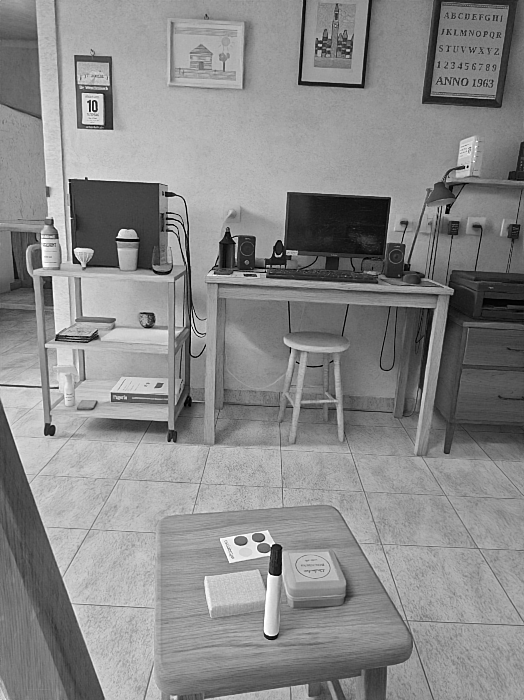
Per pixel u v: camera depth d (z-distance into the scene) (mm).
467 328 2006
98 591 1303
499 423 2113
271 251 2447
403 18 2173
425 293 1951
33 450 2027
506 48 2181
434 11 2145
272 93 2260
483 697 1060
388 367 2596
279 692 1051
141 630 1189
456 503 1798
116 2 2170
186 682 580
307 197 2162
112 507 1671
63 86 2262
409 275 2019
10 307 3791
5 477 268
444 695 1061
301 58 2206
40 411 2409
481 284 1999
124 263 2048
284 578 719
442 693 1066
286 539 839
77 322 2435
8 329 3913
